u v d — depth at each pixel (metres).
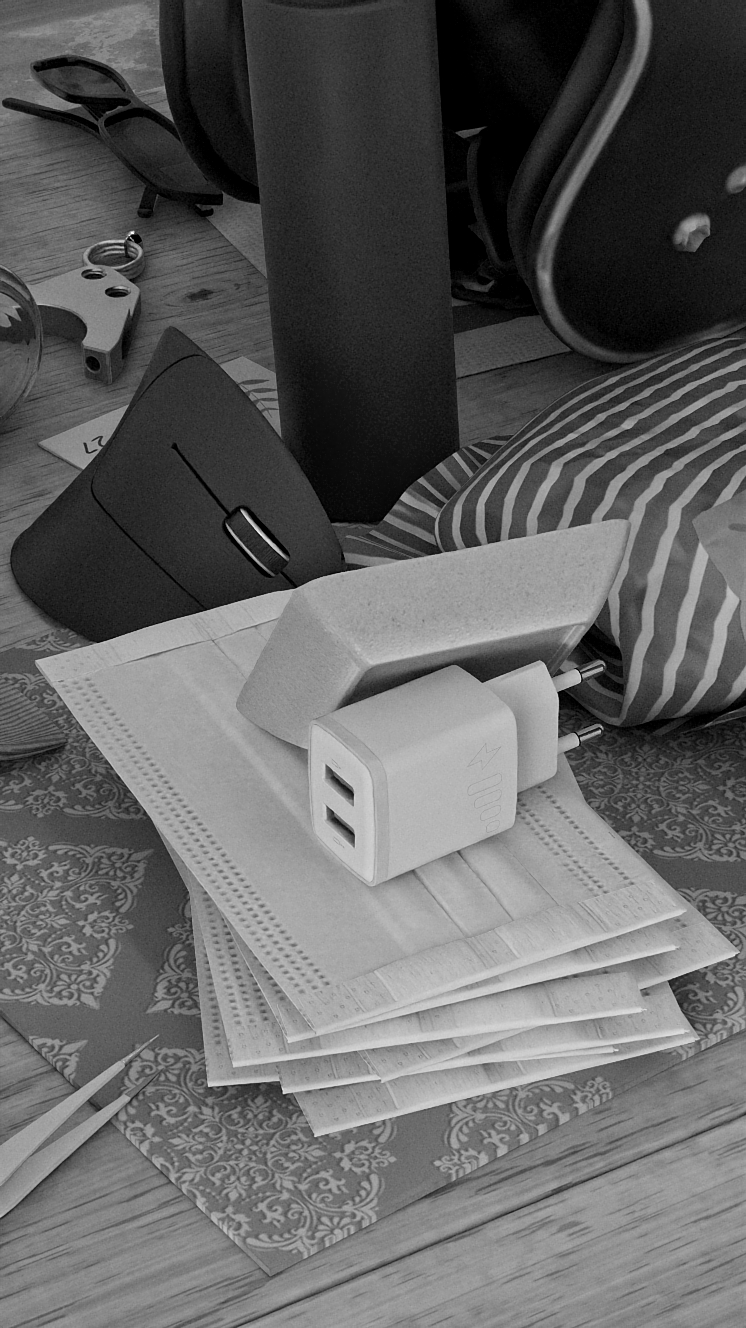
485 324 1.096
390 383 0.961
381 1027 0.747
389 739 0.760
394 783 0.756
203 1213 0.734
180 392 0.927
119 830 0.855
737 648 0.864
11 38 3.268
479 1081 0.762
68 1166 0.748
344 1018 0.737
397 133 0.925
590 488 0.890
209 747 0.831
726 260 1.050
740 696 0.873
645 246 1.023
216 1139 0.752
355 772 0.757
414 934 0.761
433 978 0.746
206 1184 0.739
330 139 0.921
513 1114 0.756
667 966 0.774
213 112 1.116
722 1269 0.715
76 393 1.064
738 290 1.069
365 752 0.756
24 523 0.994
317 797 0.778
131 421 0.937
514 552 0.771
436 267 0.955
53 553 0.950
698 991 0.793
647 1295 0.709
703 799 0.860
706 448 0.914
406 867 0.773
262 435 0.913
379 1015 0.745
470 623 0.771
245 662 0.861
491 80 1.186
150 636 0.870
